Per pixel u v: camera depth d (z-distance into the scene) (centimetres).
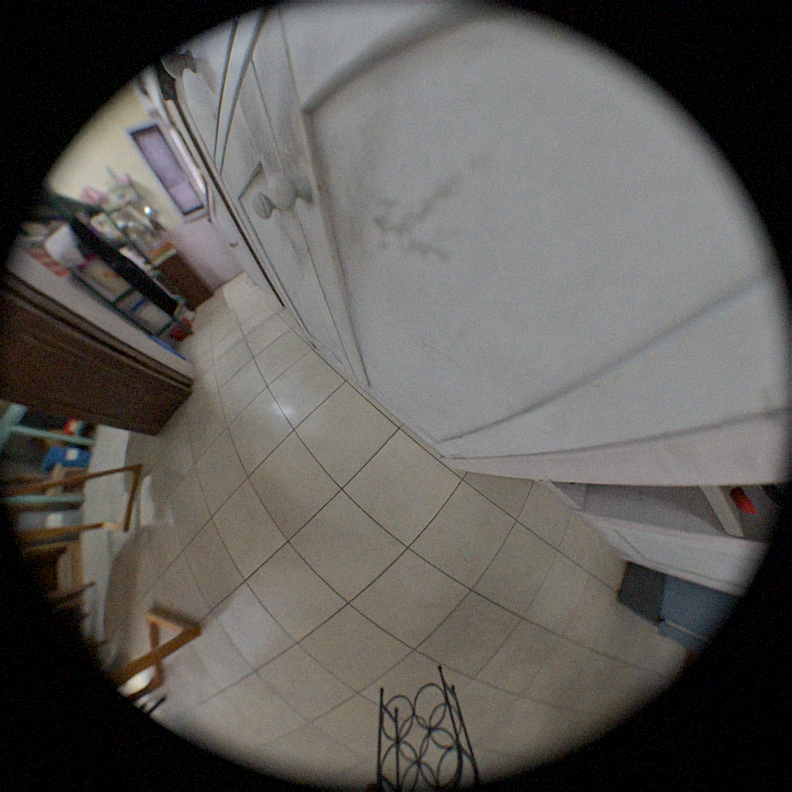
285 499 38.6
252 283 124.2
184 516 27.4
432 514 38.6
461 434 23.8
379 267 11.1
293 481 41.8
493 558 29.9
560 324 5.3
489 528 35.0
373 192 5.8
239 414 51.8
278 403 54.9
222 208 30.4
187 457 39.4
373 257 10.5
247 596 19.4
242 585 21.0
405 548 33.5
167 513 25.5
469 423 19.6
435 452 47.9
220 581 19.5
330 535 34.6
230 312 94.9
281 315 84.0
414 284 10.4
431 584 27.3
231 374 61.8
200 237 82.7
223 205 27.5
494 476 43.2
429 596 25.3
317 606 22.1
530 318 6.4
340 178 5.7
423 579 28.3
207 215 72.1
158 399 38.1
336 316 23.0
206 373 62.4
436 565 30.5
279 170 5.7
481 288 7.3
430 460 46.7
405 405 33.7
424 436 38.7
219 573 20.9
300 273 21.4
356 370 38.8
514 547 30.6
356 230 9.1
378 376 32.4
